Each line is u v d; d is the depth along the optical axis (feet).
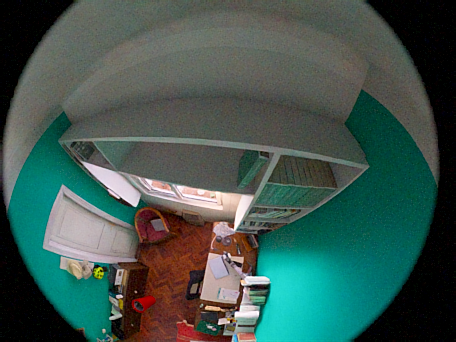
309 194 1.508
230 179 1.816
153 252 6.787
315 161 1.600
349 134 1.115
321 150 0.901
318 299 0.760
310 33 0.561
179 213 7.948
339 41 0.421
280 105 1.420
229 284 4.132
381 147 0.590
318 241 1.563
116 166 1.886
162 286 5.206
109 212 4.588
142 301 3.333
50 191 1.374
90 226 3.376
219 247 5.387
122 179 4.479
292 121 1.175
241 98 1.504
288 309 1.218
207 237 7.733
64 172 2.122
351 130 1.146
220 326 2.404
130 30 0.512
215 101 1.454
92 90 1.369
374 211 0.604
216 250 5.244
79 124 1.855
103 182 3.398
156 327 2.578
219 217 6.684
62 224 1.761
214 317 2.834
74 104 1.566
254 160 1.245
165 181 1.811
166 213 8.785
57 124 1.532
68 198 2.368
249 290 2.552
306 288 1.205
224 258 4.574
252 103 1.414
